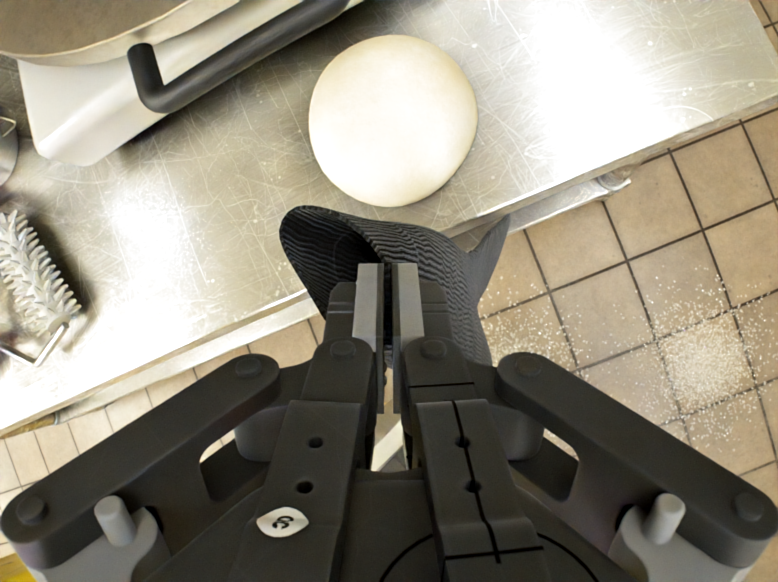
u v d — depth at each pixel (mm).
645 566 76
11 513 76
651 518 79
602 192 817
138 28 280
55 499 80
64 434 1407
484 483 77
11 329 490
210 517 103
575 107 340
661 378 987
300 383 113
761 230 918
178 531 97
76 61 311
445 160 335
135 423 95
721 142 930
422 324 124
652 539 80
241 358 112
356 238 212
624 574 70
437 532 71
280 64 395
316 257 197
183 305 429
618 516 91
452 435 86
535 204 847
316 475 79
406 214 375
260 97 401
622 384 1009
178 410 99
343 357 111
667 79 322
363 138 328
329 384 105
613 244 1001
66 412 1142
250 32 265
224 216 414
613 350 1011
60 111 354
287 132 396
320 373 108
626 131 332
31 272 437
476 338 297
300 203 396
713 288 951
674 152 957
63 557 77
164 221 430
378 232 171
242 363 108
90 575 76
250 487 110
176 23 284
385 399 1141
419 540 76
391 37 333
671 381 982
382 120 323
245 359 109
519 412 105
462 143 337
